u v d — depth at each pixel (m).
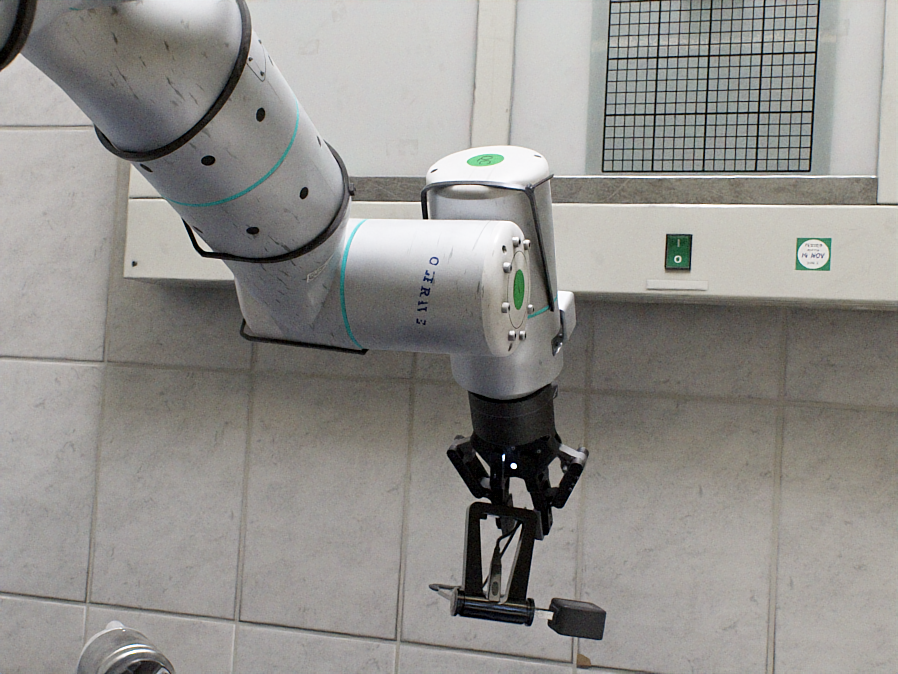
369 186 1.111
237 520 1.222
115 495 1.266
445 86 1.106
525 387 0.848
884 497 1.040
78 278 1.296
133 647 0.843
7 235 1.326
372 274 0.726
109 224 1.289
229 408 1.233
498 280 0.702
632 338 1.113
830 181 0.989
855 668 1.039
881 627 1.034
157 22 0.507
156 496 1.252
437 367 1.168
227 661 1.216
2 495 1.307
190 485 1.241
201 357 1.246
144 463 1.258
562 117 1.071
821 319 1.064
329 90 1.141
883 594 1.035
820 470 1.057
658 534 1.095
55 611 1.279
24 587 1.292
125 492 1.263
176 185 0.589
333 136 1.137
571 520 1.120
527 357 0.835
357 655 1.175
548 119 1.075
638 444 1.106
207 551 1.230
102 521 1.269
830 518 1.052
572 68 1.071
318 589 1.191
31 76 1.329
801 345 1.068
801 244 0.991
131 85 0.514
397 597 1.167
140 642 0.861
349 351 0.778
